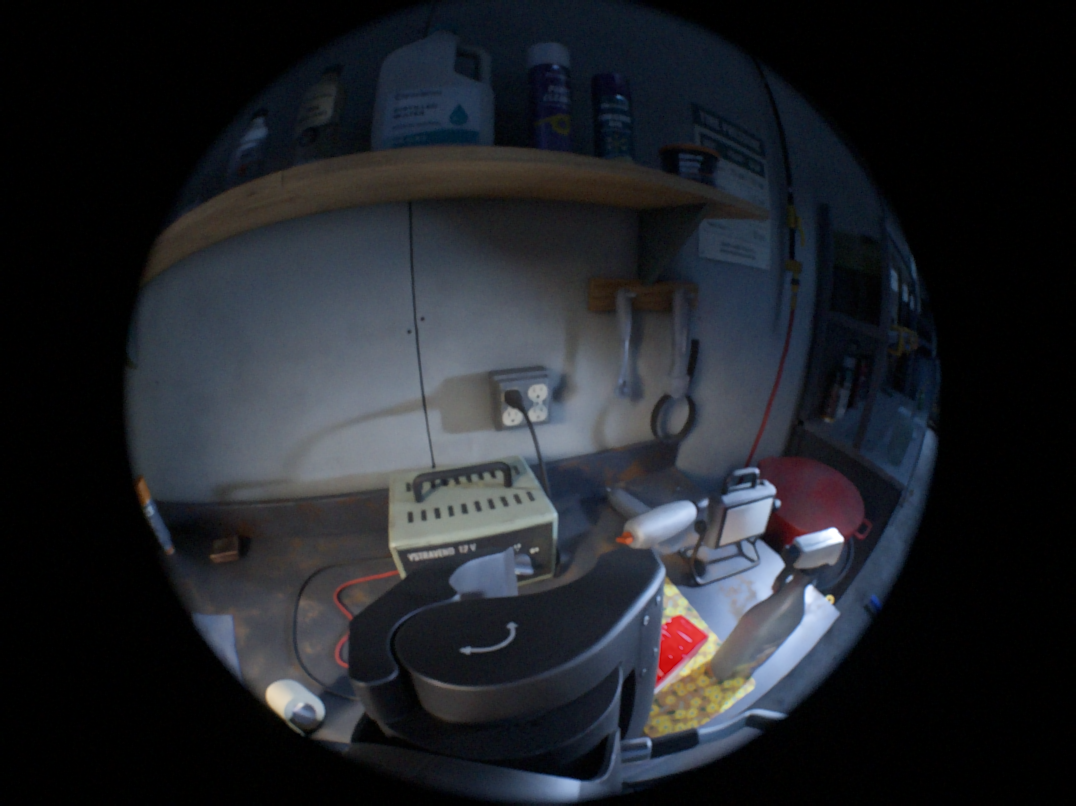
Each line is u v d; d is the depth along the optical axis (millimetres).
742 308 771
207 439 464
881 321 628
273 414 508
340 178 276
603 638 63
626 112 383
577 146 514
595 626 68
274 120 312
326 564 526
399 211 472
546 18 367
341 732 216
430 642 63
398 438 607
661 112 524
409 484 530
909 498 1387
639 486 778
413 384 582
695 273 687
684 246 655
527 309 601
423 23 310
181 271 341
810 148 674
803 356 955
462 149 289
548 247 572
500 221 530
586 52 429
